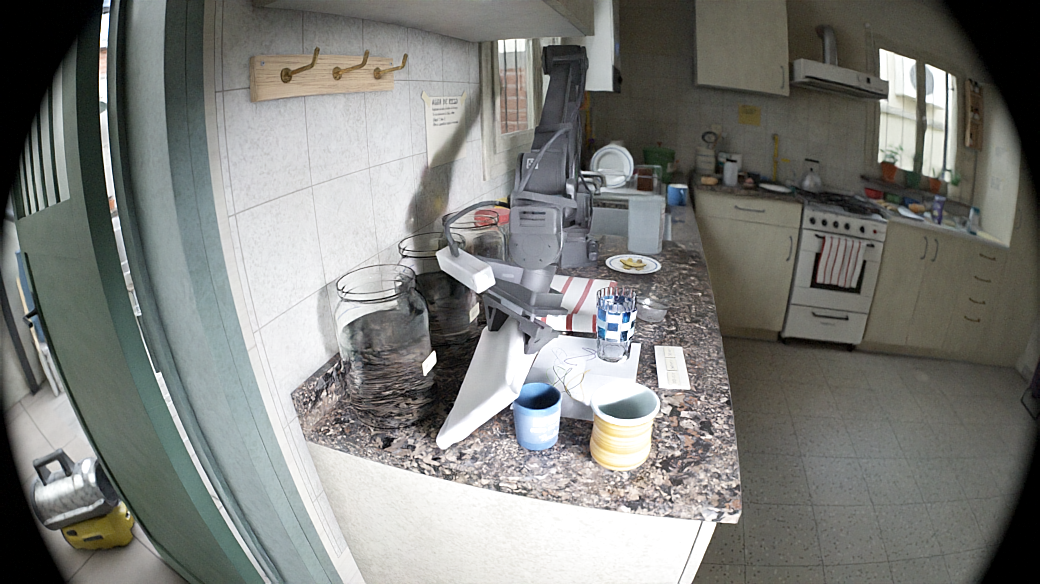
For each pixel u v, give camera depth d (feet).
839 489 4.904
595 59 6.426
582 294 3.377
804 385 7.151
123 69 1.079
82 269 1.537
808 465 5.420
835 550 4.055
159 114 1.109
